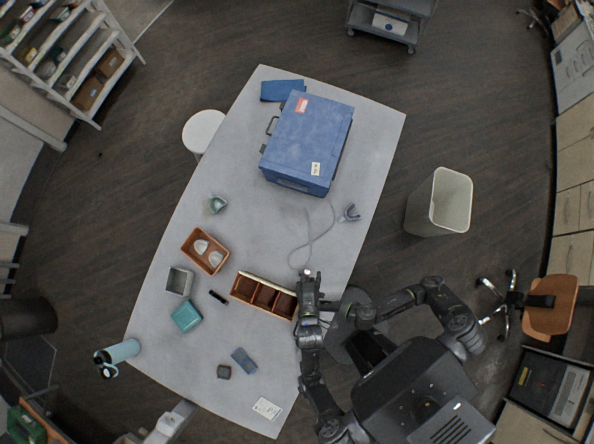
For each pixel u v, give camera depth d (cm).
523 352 166.6
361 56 220.1
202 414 160.6
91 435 150.9
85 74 162.0
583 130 158.3
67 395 157.7
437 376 47.5
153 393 162.8
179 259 99.7
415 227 165.6
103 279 179.9
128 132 205.4
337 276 98.6
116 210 191.1
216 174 106.6
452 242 185.9
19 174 161.6
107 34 170.4
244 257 100.0
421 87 213.7
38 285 177.2
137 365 90.6
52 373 161.1
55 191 195.2
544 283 115.5
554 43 242.3
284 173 89.4
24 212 178.2
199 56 221.5
